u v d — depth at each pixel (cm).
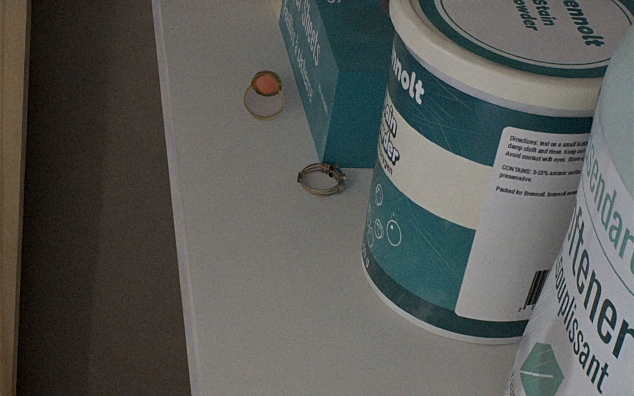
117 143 105.1
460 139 54.0
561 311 46.5
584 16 56.1
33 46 99.5
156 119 104.4
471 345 59.5
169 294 114.2
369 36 67.7
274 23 77.8
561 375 45.9
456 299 58.2
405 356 58.4
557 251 57.1
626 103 41.7
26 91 91.4
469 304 58.2
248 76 73.2
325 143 67.1
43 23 98.6
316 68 69.1
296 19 73.5
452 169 54.9
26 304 112.9
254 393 55.5
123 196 108.0
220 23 77.0
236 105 71.0
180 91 71.3
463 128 53.7
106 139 104.8
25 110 92.2
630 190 40.9
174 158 67.0
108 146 105.2
